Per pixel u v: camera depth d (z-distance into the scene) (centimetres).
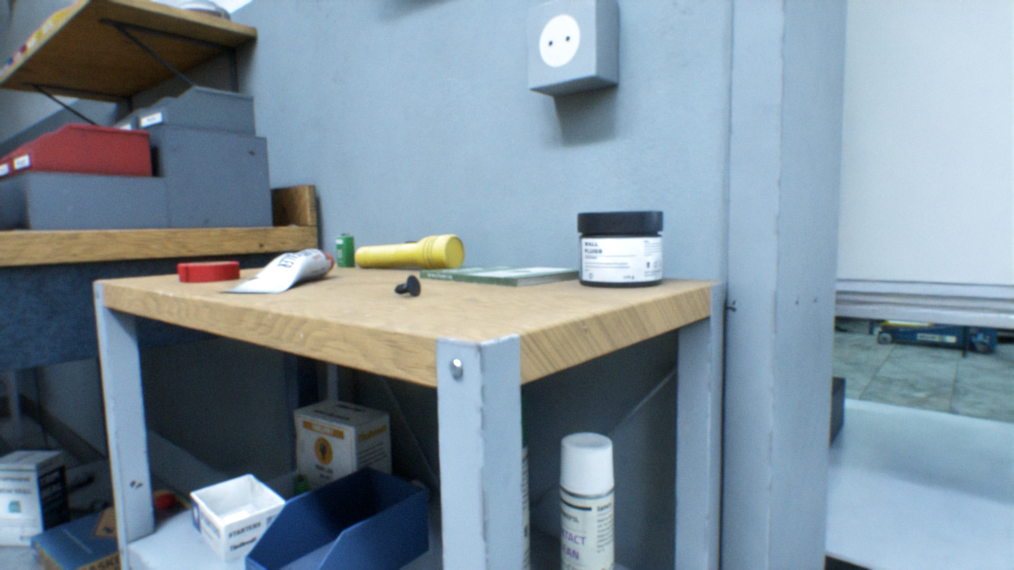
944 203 88.7
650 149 57.6
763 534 53.0
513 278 50.8
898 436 165.9
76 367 211.8
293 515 63.3
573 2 56.0
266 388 116.0
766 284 50.7
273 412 115.0
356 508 70.2
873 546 110.7
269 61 103.3
